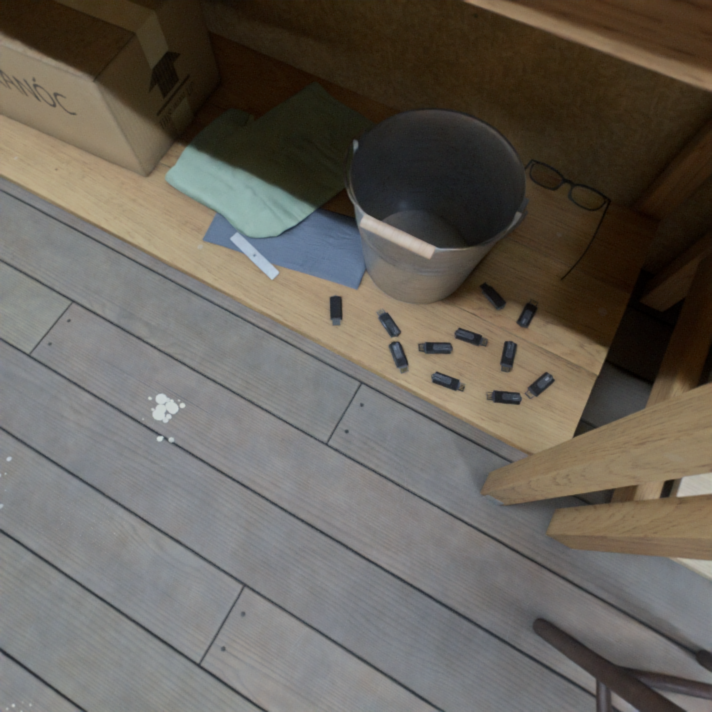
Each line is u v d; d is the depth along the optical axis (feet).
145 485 2.965
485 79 2.793
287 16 3.111
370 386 3.186
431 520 2.893
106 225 2.734
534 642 2.681
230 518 2.901
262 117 2.931
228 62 3.139
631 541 2.064
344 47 3.093
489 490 2.745
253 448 3.038
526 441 2.326
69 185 2.825
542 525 2.882
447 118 2.191
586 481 1.782
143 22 2.342
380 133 2.174
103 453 3.030
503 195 2.220
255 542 2.856
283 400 3.139
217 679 2.640
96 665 2.653
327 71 3.329
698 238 2.976
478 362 2.458
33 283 3.426
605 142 2.751
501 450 3.029
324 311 2.553
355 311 2.553
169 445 3.045
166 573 2.804
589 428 3.072
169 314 3.342
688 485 2.160
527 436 2.334
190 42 2.685
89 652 2.674
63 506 2.928
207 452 3.031
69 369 3.213
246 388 3.166
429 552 2.835
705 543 1.634
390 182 2.480
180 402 3.136
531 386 2.389
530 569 2.802
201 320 3.326
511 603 2.745
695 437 1.139
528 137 2.975
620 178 2.896
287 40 3.275
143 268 3.461
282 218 2.654
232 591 2.771
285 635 2.698
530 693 2.602
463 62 2.773
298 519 2.910
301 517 2.903
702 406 1.156
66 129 2.765
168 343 3.272
